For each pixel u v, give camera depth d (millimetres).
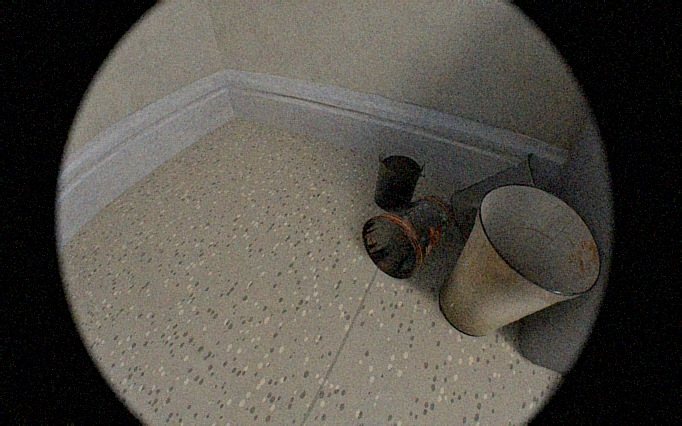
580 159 275
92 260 370
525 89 351
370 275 364
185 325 310
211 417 242
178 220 432
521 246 280
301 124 606
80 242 394
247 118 680
